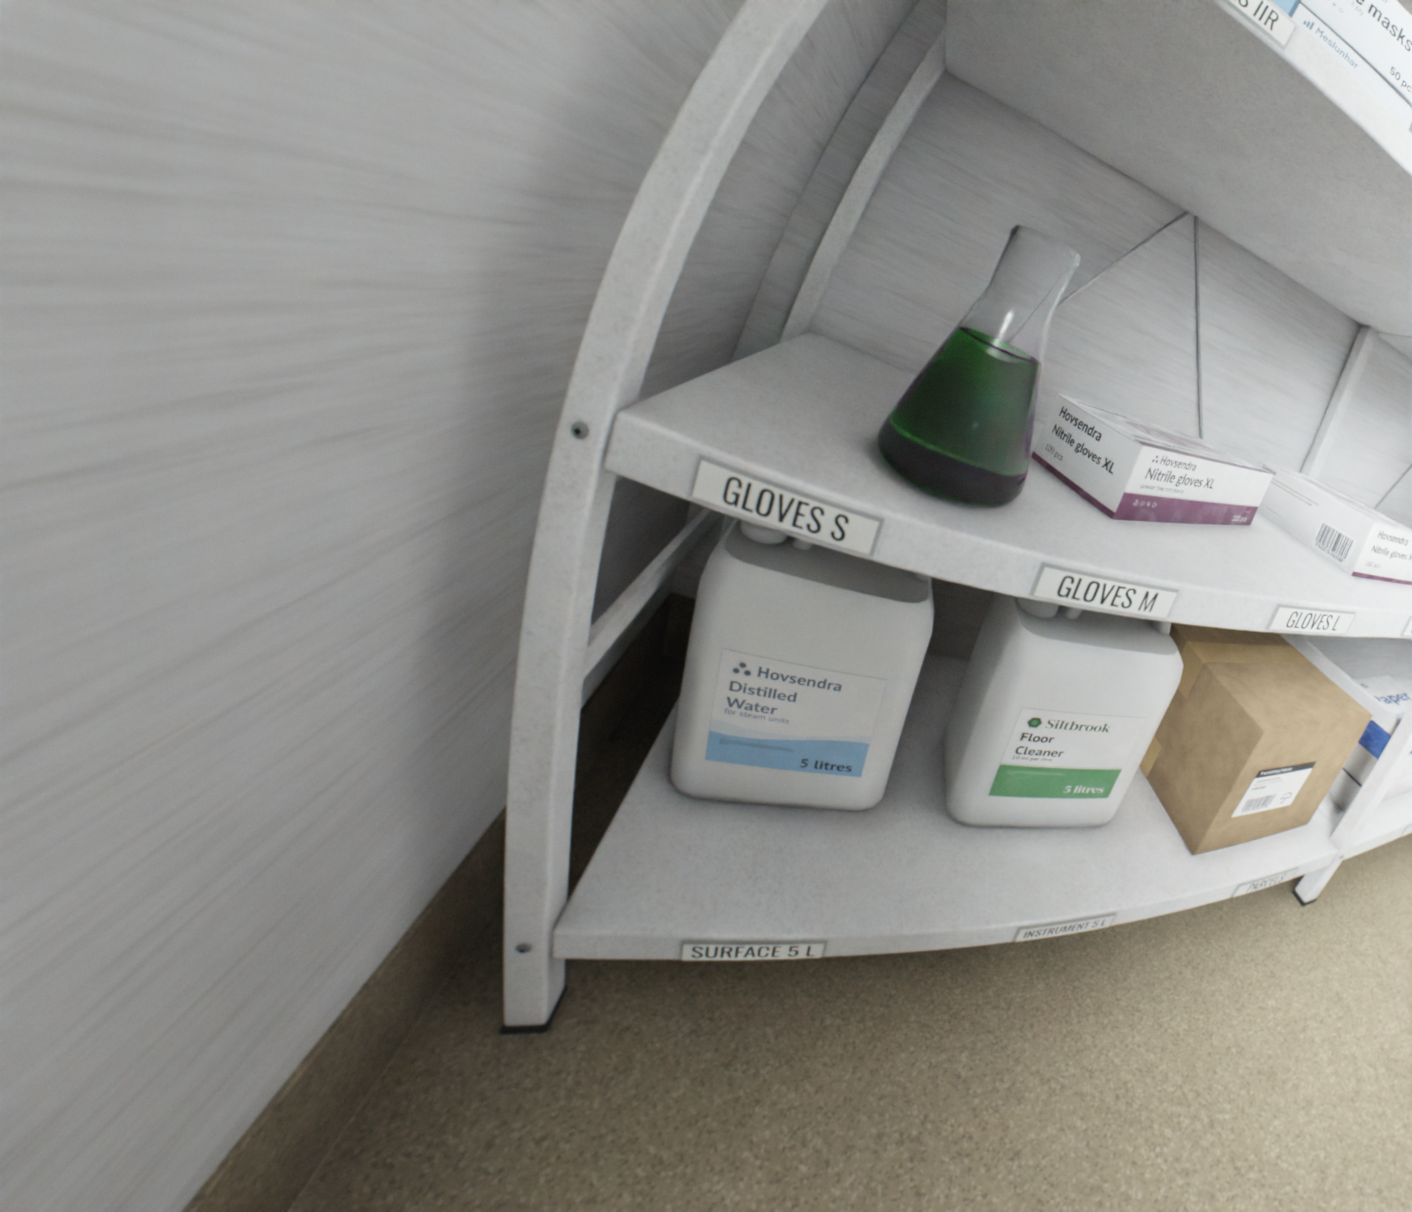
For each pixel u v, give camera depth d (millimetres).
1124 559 326
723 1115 121
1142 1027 293
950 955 296
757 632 270
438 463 108
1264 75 340
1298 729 490
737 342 452
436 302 96
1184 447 502
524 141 113
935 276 569
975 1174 149
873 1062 188
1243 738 473
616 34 135
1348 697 599
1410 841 695
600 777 252
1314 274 752
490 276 117
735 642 260
